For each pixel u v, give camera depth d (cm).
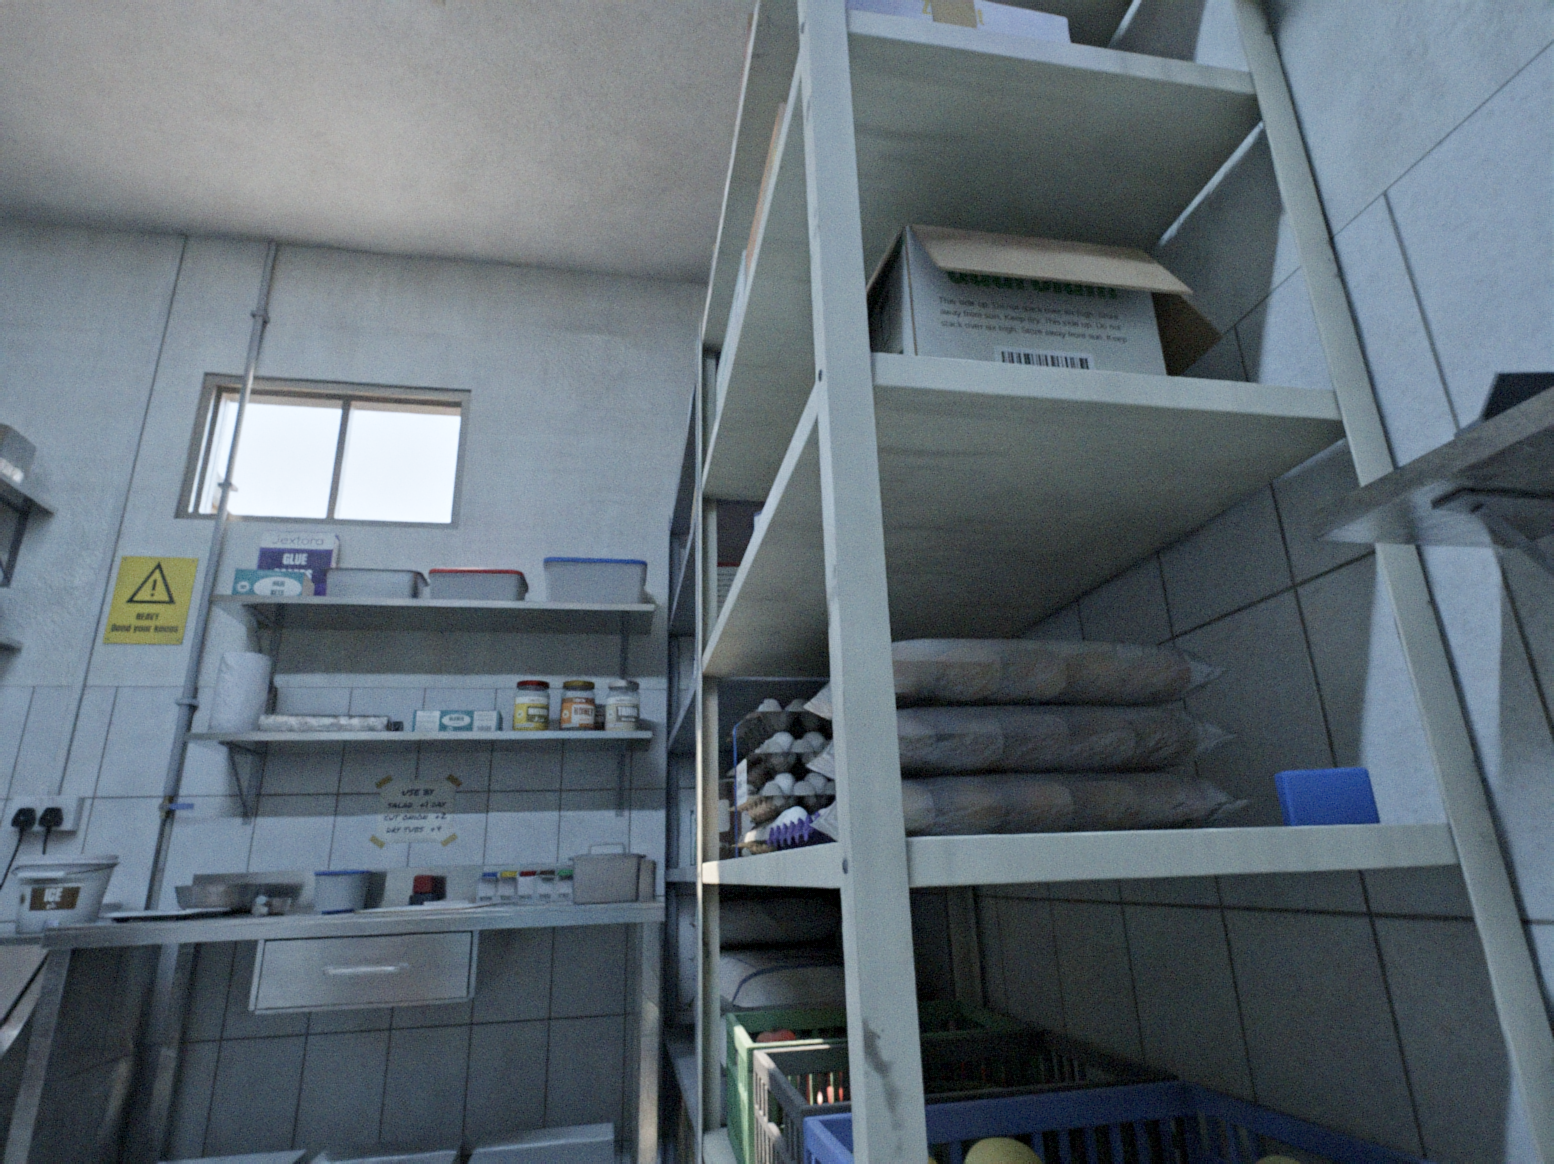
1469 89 69.4
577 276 312.0
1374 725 76.4
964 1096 86.2
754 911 206.2
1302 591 84.9
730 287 165.7
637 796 258.8
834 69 76.1
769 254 106.2
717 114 249.9
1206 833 60.2
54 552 250.0
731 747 254.4
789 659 151.8
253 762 242.0
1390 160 76.5
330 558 257.7
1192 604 101.1
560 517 282.0
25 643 241.2
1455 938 68.5
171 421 268.3
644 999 186.4
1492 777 66.0
